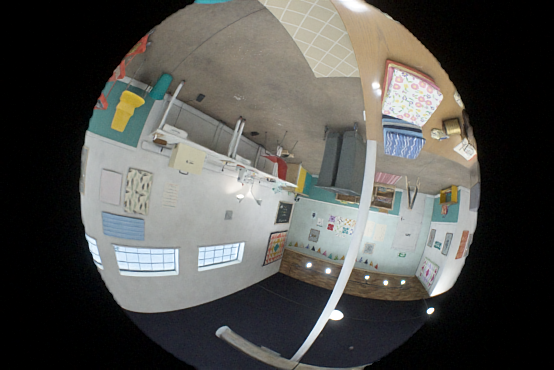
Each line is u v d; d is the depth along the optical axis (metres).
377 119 0.478
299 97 1.621
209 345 1.403
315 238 5.678
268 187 4.608
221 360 1.044
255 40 0.839
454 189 1.903
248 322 2.621
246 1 0.371
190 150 1.887
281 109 1.992
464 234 1.204
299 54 0.953
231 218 3.506
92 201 0.741
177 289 2.210
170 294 2.024
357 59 0.253
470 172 0.892
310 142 2.976
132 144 1.419
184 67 1.138
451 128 0.207
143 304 1.292
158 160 1.897
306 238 5.857
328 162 2.025
